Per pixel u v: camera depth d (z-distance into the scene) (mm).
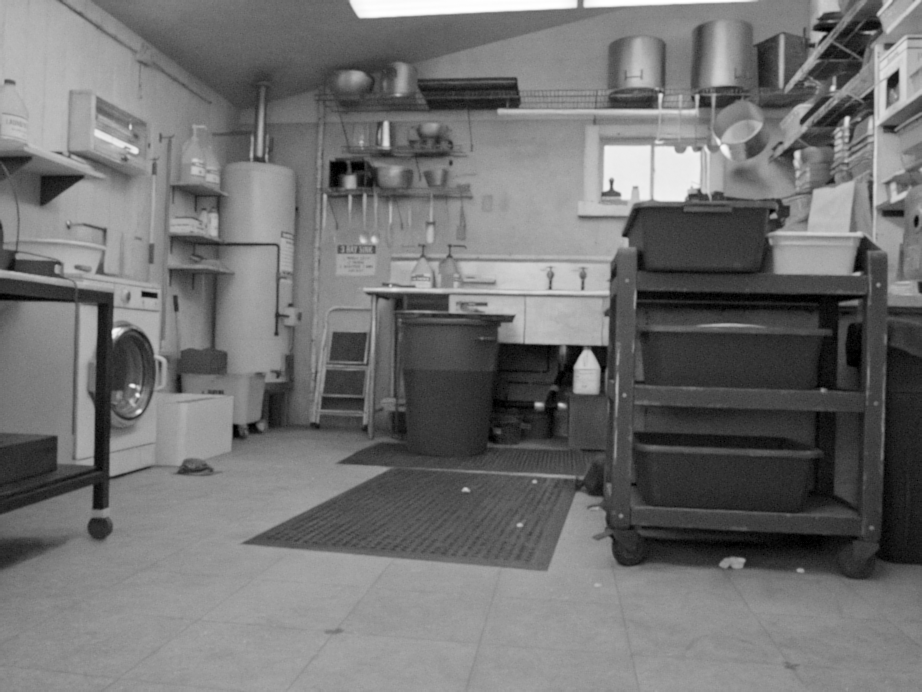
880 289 2065
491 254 5457
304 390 5631
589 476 3208
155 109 4536
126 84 4225
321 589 1894
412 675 1413
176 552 2178
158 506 2764
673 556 2284
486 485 3332
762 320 2584
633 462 2633
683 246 2091
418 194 5456
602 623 1709
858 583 2043
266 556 2169
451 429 4144
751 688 1387
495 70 5464
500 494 3136
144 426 3486
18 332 3035
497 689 1364
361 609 1760
